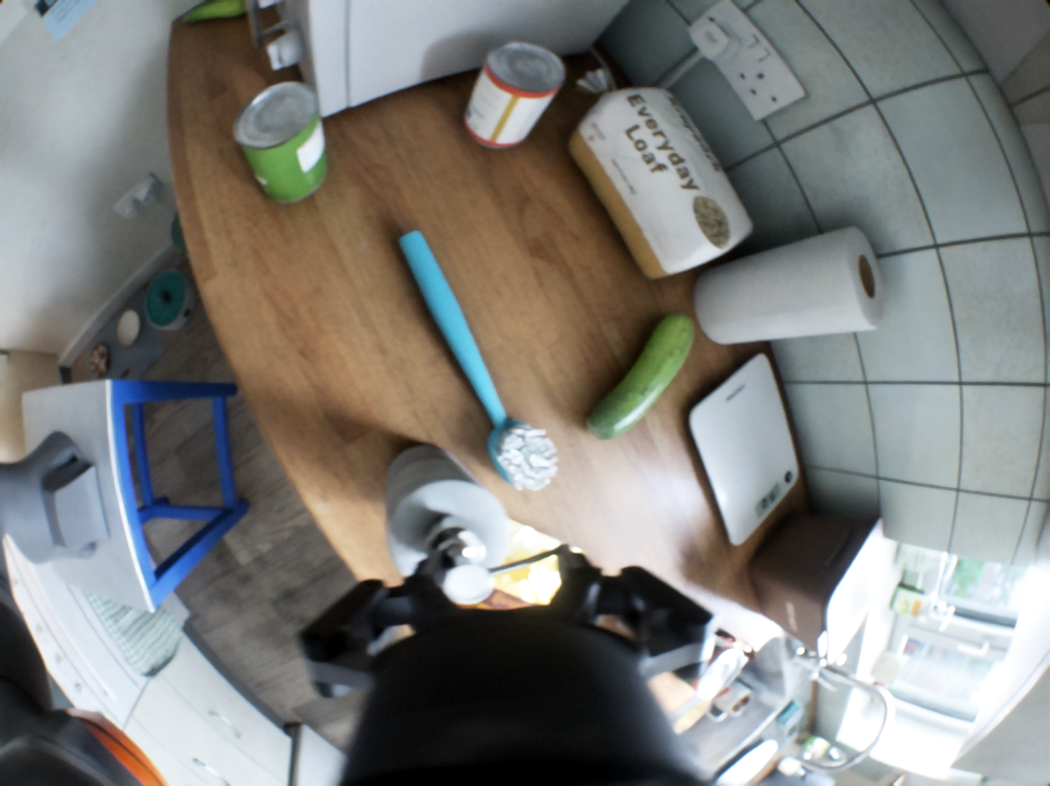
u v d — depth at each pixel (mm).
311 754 915
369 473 360
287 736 925
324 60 230
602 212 430
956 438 259
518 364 403
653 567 461
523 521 407
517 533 383
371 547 360
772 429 500
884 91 164
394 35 244
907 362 310
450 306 360
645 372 405
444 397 381
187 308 950
